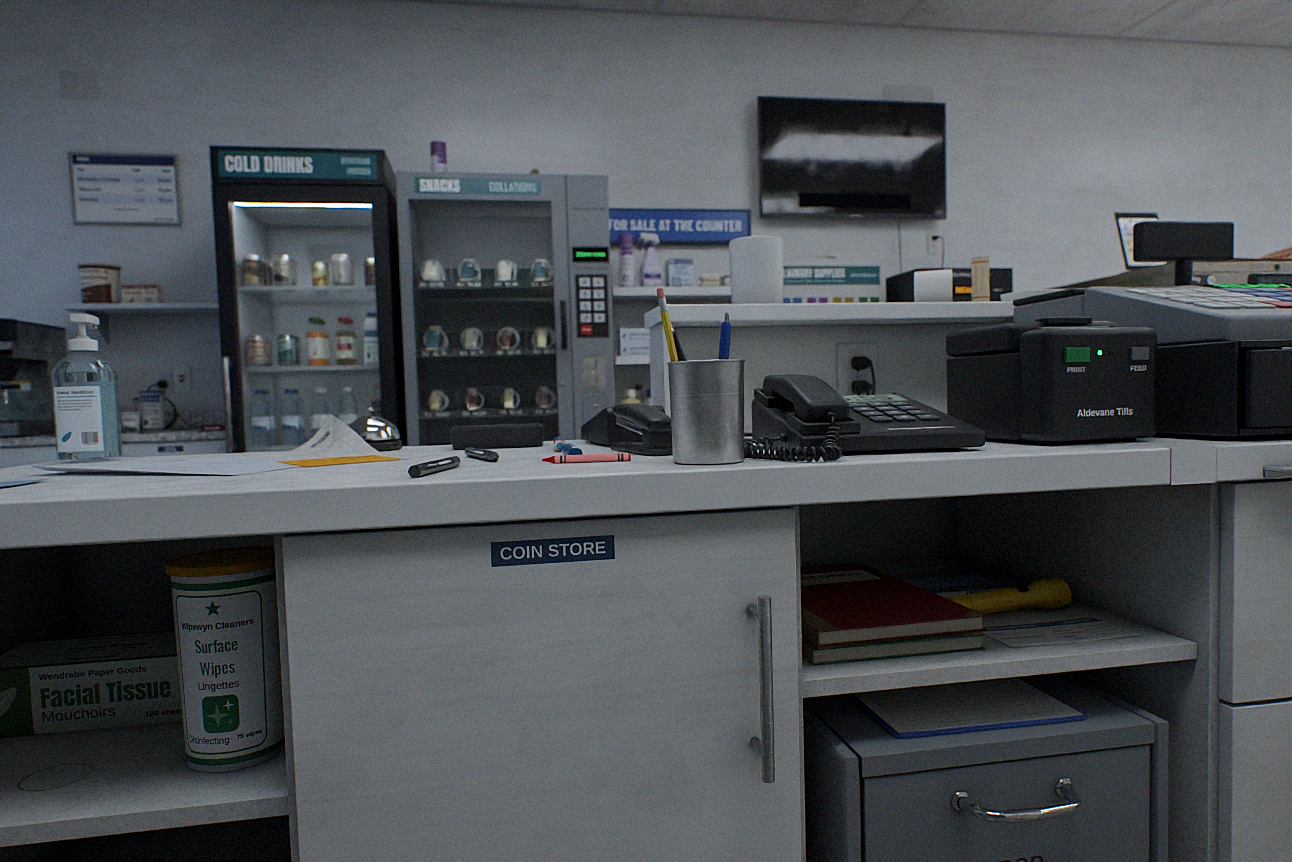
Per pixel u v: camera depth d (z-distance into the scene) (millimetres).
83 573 1141
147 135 3474
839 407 838
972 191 4162
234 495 666
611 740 745
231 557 812
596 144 3813
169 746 841
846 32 4002
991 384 963
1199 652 889
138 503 653
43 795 741
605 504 721
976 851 845
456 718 719
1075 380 878
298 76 3569
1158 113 4330
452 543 711
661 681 750
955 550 1378
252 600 780
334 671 698
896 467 769
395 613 705
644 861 756
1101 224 4302
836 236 4044
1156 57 4312
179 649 778
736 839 771
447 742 718
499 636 722
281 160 2924
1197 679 893
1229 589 861
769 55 3939
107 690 890
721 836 768
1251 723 868
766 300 1241
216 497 664
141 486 728
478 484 700
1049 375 873
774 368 1325
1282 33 4255
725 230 3861
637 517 739
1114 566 1008
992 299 3676
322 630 695
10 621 996
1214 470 831
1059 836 862
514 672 726
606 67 3804
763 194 3882
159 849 1088
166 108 3482
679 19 3853
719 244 3941
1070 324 939
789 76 3962
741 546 758
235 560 795
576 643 734
